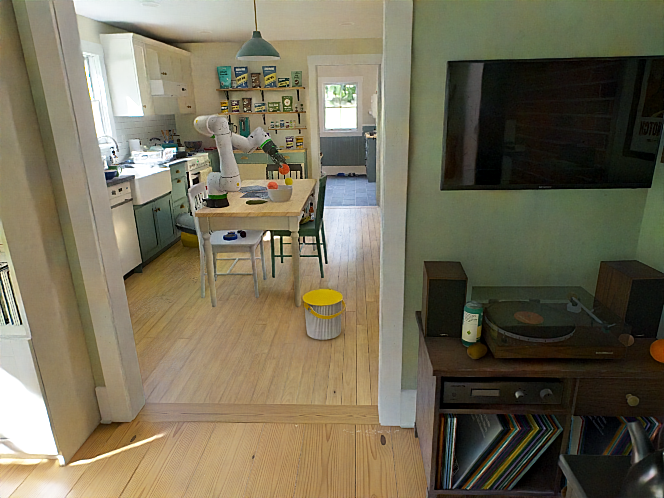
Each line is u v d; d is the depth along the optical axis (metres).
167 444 2.000
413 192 1.761
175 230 4.847
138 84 4.615
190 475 1.827
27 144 1.681
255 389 2.380
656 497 0.764
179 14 4.242
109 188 3.546
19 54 1.644
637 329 1.573
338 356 2.679
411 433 2.036
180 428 2.099
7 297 1.736
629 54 1.575
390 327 1.928
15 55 1.624
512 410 1.517
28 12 1.602
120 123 4.864
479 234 1.802
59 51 1.642
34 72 1.683
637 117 1.472
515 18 1.556
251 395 2.330
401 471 1.825
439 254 1.836
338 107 9.618
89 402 2.063
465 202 1.764
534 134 1.503
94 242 1.866
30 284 1.693
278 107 6.074
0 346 1.693
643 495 0.783
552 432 1.544
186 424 2.125
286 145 6.227
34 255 1.715
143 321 3.180
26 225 1.674
